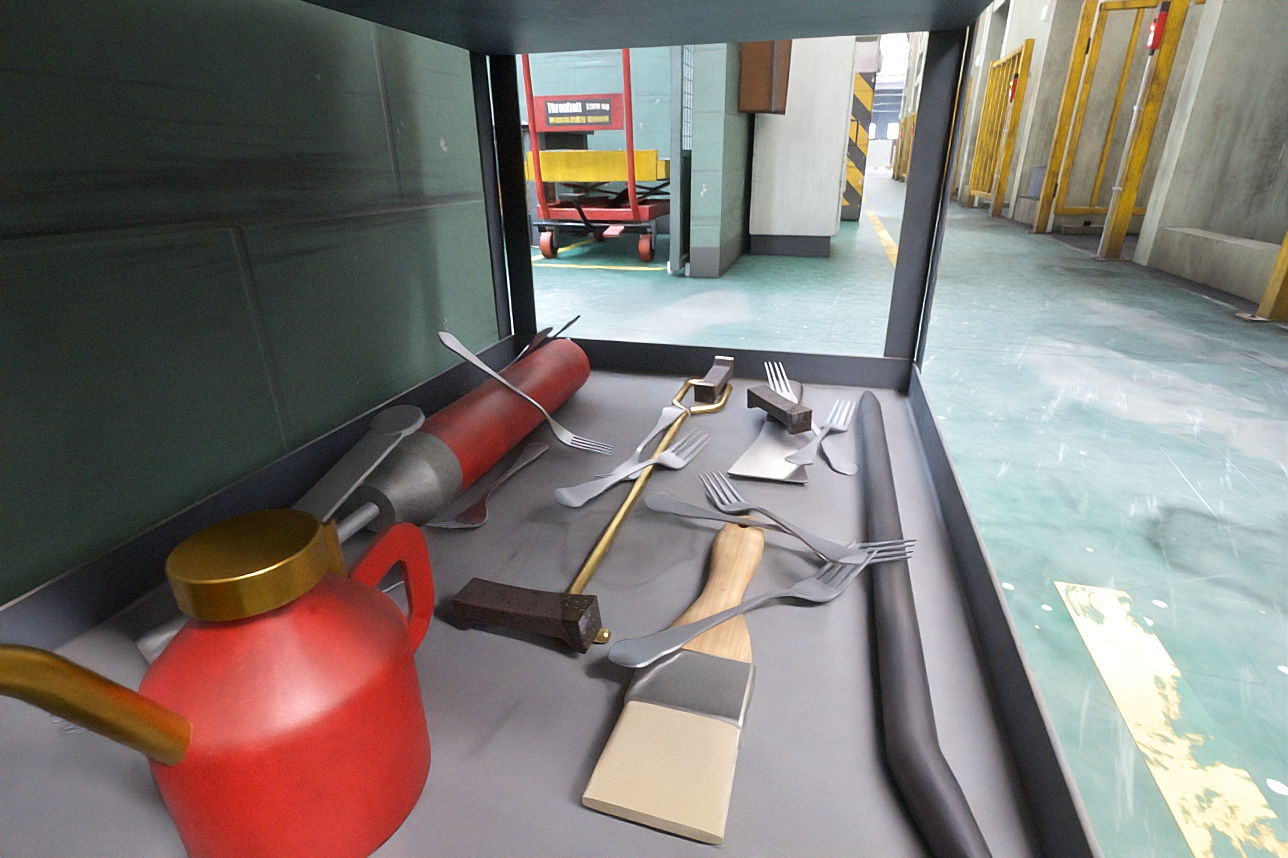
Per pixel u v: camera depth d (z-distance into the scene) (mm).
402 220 649
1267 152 2503
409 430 260
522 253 705
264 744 184
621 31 518
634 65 3823
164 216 419
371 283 614
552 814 232
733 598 325
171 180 421
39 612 303
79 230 372
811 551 386
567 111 2704
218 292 461
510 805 235
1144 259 2768
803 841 222
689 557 381
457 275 755
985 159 5567
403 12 446
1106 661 601
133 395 410
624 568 372
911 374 627
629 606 340
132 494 416
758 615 332
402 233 651
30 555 364
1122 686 572
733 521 390
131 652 311
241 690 187
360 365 610
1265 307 1824
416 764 233
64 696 150
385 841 221
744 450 521
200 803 188
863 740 260
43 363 361
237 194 468
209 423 464
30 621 300
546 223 3012
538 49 597
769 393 566
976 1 431
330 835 204
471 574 367
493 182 671
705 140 2395
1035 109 4590
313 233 540
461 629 322
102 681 159
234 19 453
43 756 257
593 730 266
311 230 537
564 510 434
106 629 327
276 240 504
